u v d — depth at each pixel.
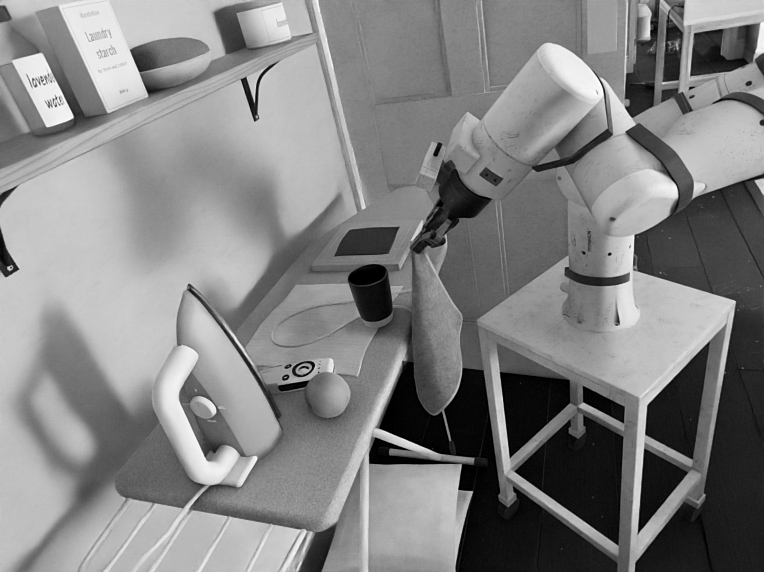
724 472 1.573
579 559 1.443
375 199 1.880
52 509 0.794
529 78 0.639
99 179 0.874
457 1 1.433
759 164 0.639
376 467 1.626
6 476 0.731
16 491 0.744
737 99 0.644
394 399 2.106
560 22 1.379
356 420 0.820
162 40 0.855
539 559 1.464
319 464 0.760
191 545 1.072
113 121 0.696
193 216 1.083
